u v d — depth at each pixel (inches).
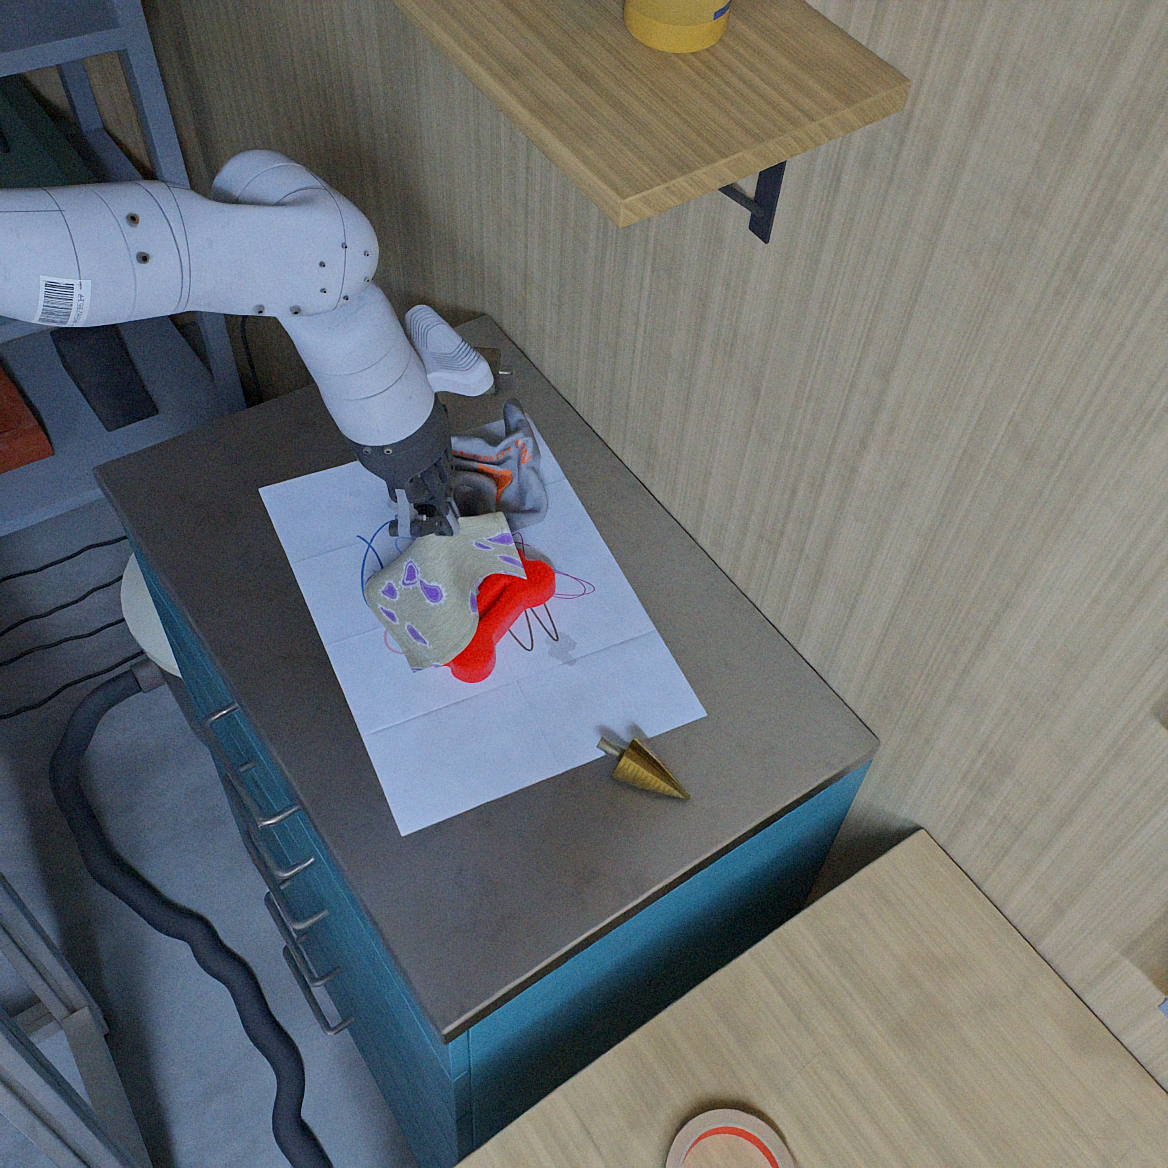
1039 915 42.29
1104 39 26.78
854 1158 38.82
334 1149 71.10
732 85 30.66
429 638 44.10
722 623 47.84
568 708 45.11
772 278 38.95
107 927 77.66
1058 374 31.28
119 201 26.50
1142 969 39.16
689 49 31.21
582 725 44.73
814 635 46.11
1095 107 27.53
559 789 43.17
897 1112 39.67
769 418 42.35
